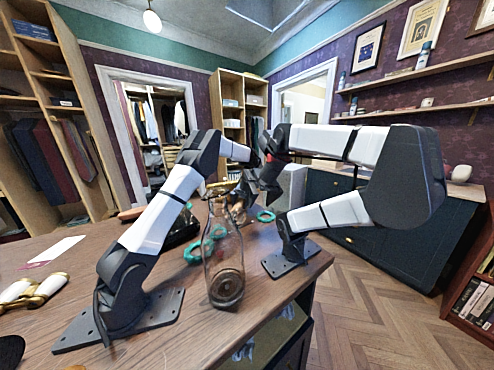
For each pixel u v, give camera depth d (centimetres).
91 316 28.4
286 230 38.3
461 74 106.2
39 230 165.4
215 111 261.8
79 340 25.0
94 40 181.1
